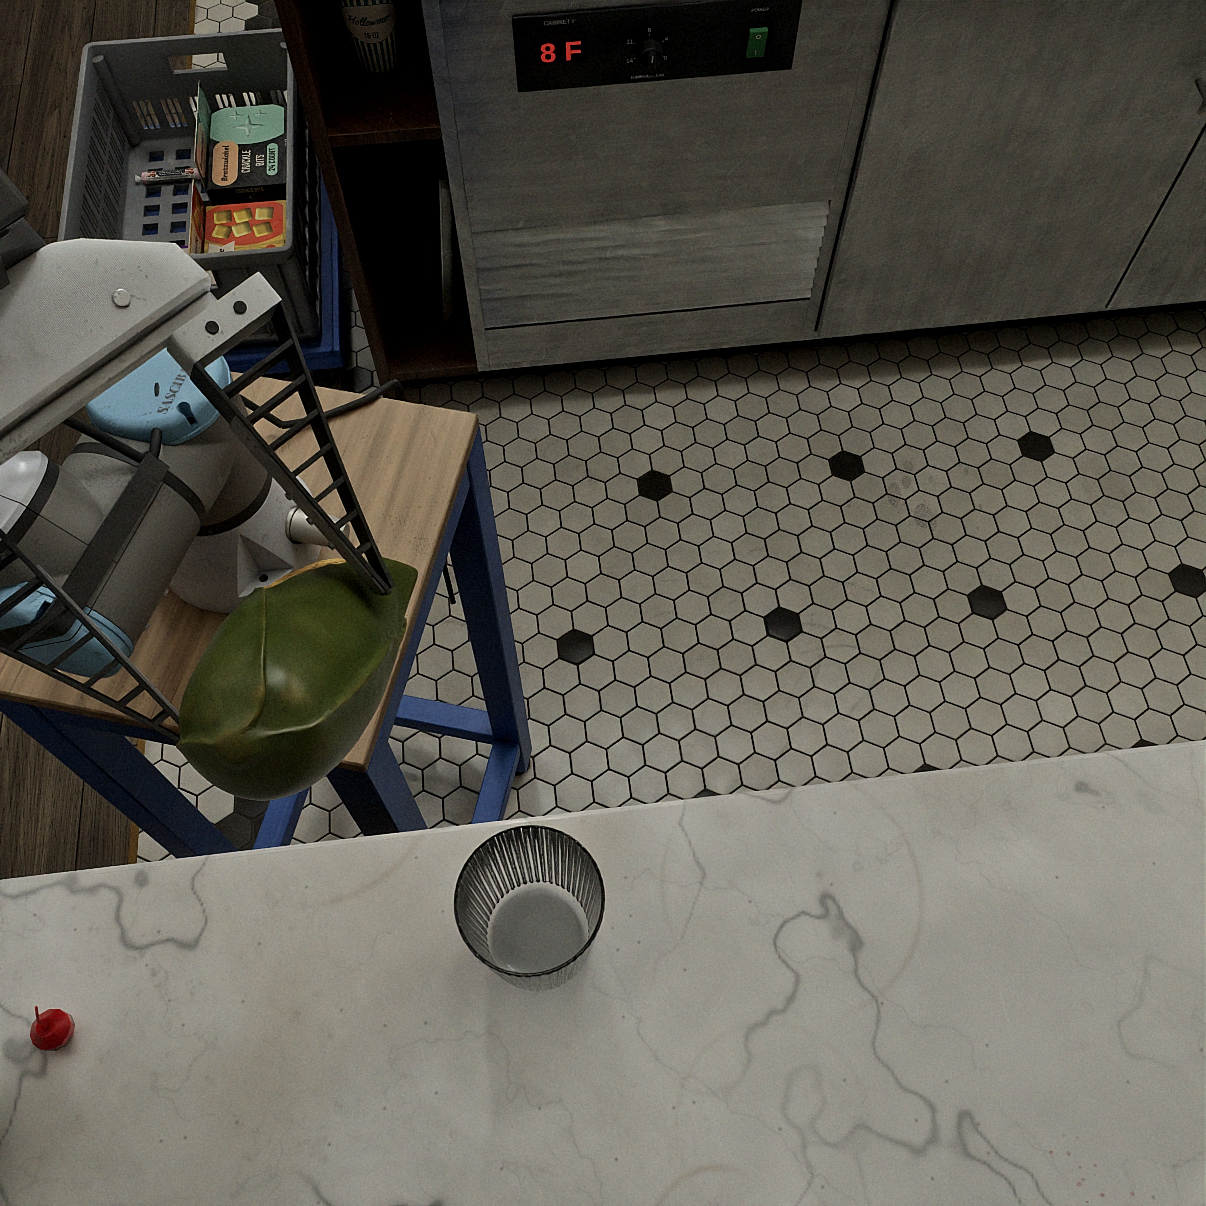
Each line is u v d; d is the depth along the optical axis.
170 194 2.006
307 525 0.856
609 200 1.592
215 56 2.393
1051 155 1.598
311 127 1.435
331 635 0.391
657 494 1.886
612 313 1.794
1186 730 1.691
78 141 1.805
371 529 0.917
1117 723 1.696
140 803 1.073
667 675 1.735
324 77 1.478
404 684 0.904
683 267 1.725
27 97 2.336
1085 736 1.686
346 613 0.408
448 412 0.971
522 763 1.608
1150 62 1.483
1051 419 1.954
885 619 1.777
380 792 0.886
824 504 1.876
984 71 1.464
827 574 1.815
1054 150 1.591
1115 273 1.827
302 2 1.363
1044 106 1.523
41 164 2.247
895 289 1.798
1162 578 1.809
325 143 1.458
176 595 0.890
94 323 0.382
